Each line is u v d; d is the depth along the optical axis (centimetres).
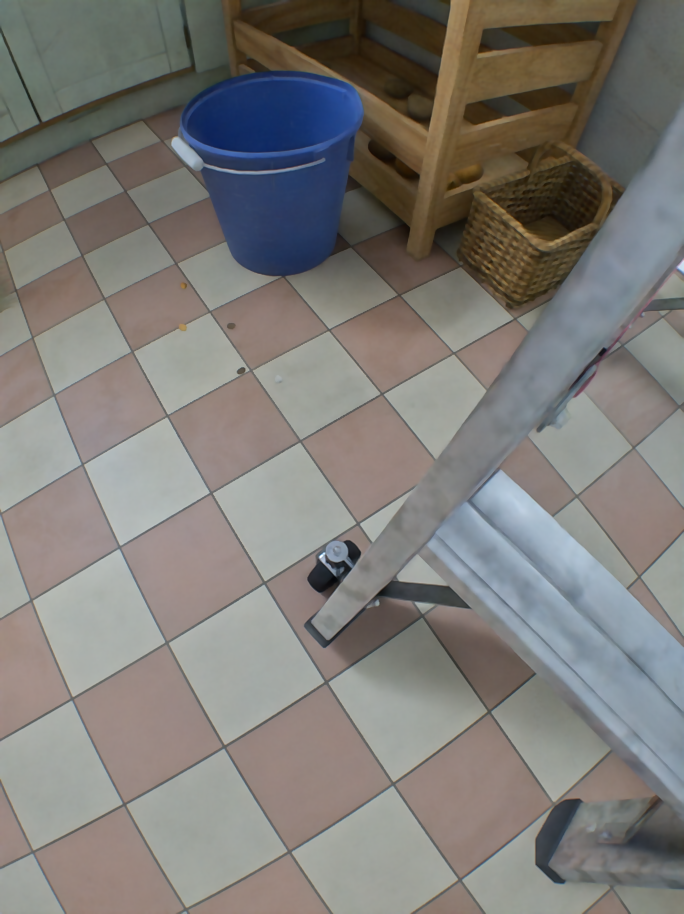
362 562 38.9
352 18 99.1
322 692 55.3
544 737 52.5
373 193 83.0
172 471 66.7
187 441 68.6
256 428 69.4
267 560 61.8
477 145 66.0
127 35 83.2
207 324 77.2
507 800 49.7
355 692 55.3
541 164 73.1
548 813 48.8
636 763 27.2
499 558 32.7
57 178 96.3
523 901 44.5
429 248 81.4
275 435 68.9
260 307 78.5
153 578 60.7
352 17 98.0
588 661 29.7
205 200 90.5
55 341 76.4
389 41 100.8
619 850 34.9
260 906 45.1
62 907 43.8
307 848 48.0
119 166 96.9
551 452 67.9
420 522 31.6
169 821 48.9
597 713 28.3
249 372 73.3
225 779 51.1
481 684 55.4
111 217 89.2
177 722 53.7
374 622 58.6
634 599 31.3
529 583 31.9
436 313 78.1
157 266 82.9
